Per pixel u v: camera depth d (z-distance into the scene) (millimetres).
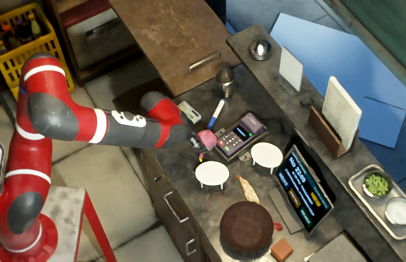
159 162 2214
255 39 2235
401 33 1758
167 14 2580
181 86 2384
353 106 1808
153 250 3009
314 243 2031
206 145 2077
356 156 1968
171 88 2381
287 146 2227
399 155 3230
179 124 1765
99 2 3235
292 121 2046
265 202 2115
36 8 3243
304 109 2069
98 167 3262
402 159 3217
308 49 3613
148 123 1671
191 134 1986
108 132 1576
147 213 3113
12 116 3290
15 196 1763
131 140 1637
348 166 1951
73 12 3206
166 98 1847
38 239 1998
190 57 2457
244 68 2418
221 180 2095
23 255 2001
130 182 3209
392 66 1837
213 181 2094
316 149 1987
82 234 3068
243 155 2212
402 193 1875
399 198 1841
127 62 3614
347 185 1916
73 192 2173
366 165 1950
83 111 1535
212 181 2094
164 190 2437
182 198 2136
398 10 1721
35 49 3359
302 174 1991
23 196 1761
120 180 3217
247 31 2256
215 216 2095
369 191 1872
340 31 3675
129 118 1621
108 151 3311
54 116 1471
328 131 1922
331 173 1951
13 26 3312
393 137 3276
